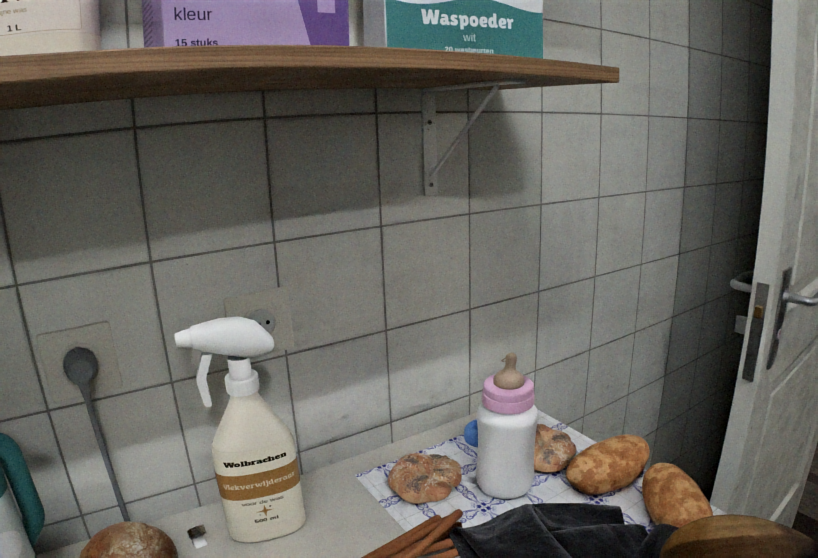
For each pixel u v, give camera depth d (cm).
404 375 81.3
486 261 85.1
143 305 58.8
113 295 56.7
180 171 58.0
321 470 70.1
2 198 48.2
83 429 57.5
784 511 141.4
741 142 123.0
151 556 48.0
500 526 55.7
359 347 75.9
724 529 45.6
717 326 134.7
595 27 87.4
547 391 100.5
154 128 55.4
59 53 30.9
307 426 74.1
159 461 63.4
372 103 68.8
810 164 86.5
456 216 80.1
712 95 111.7
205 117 58.1
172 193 58.0
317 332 71.9
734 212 127.4
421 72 48.9
